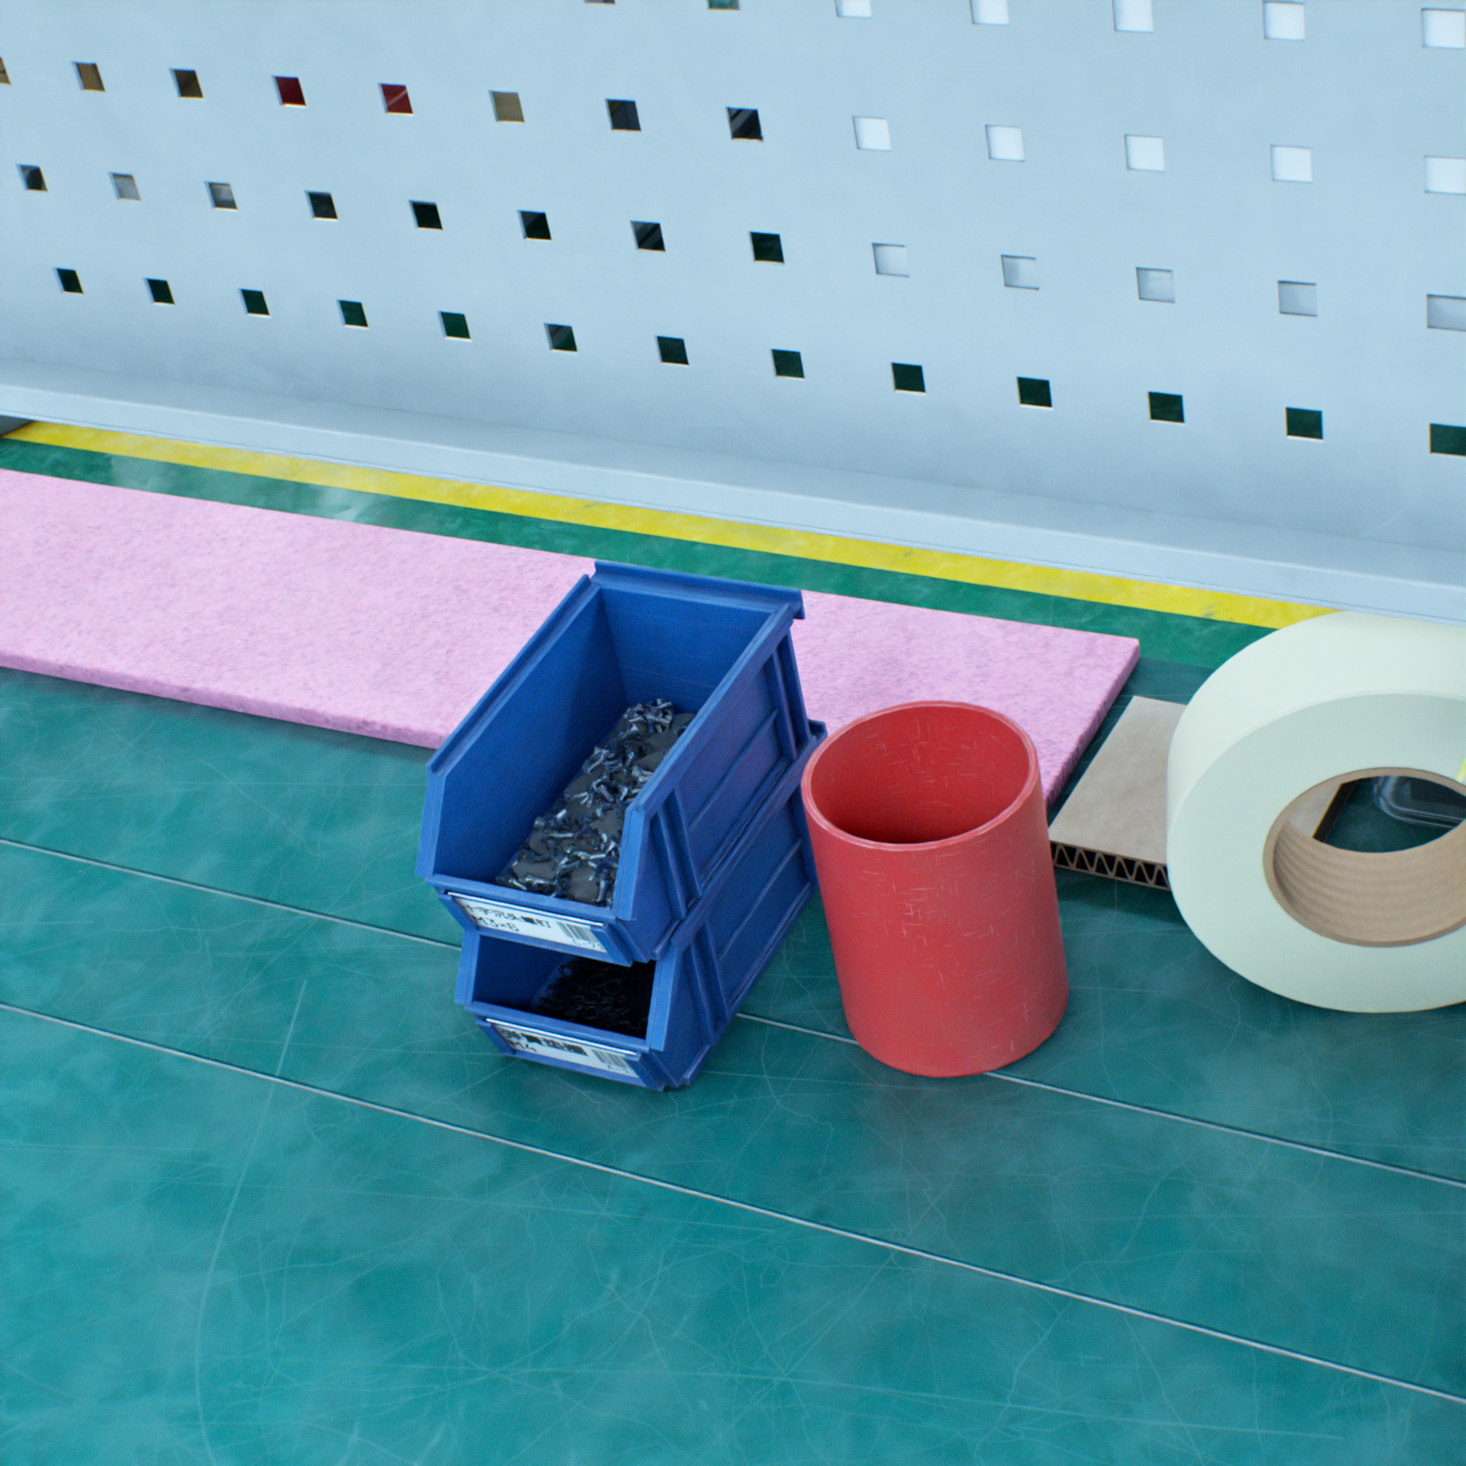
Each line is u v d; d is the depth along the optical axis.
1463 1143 0.907
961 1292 0.893
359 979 1.062
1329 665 0.892
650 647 1.035
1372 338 0.714
